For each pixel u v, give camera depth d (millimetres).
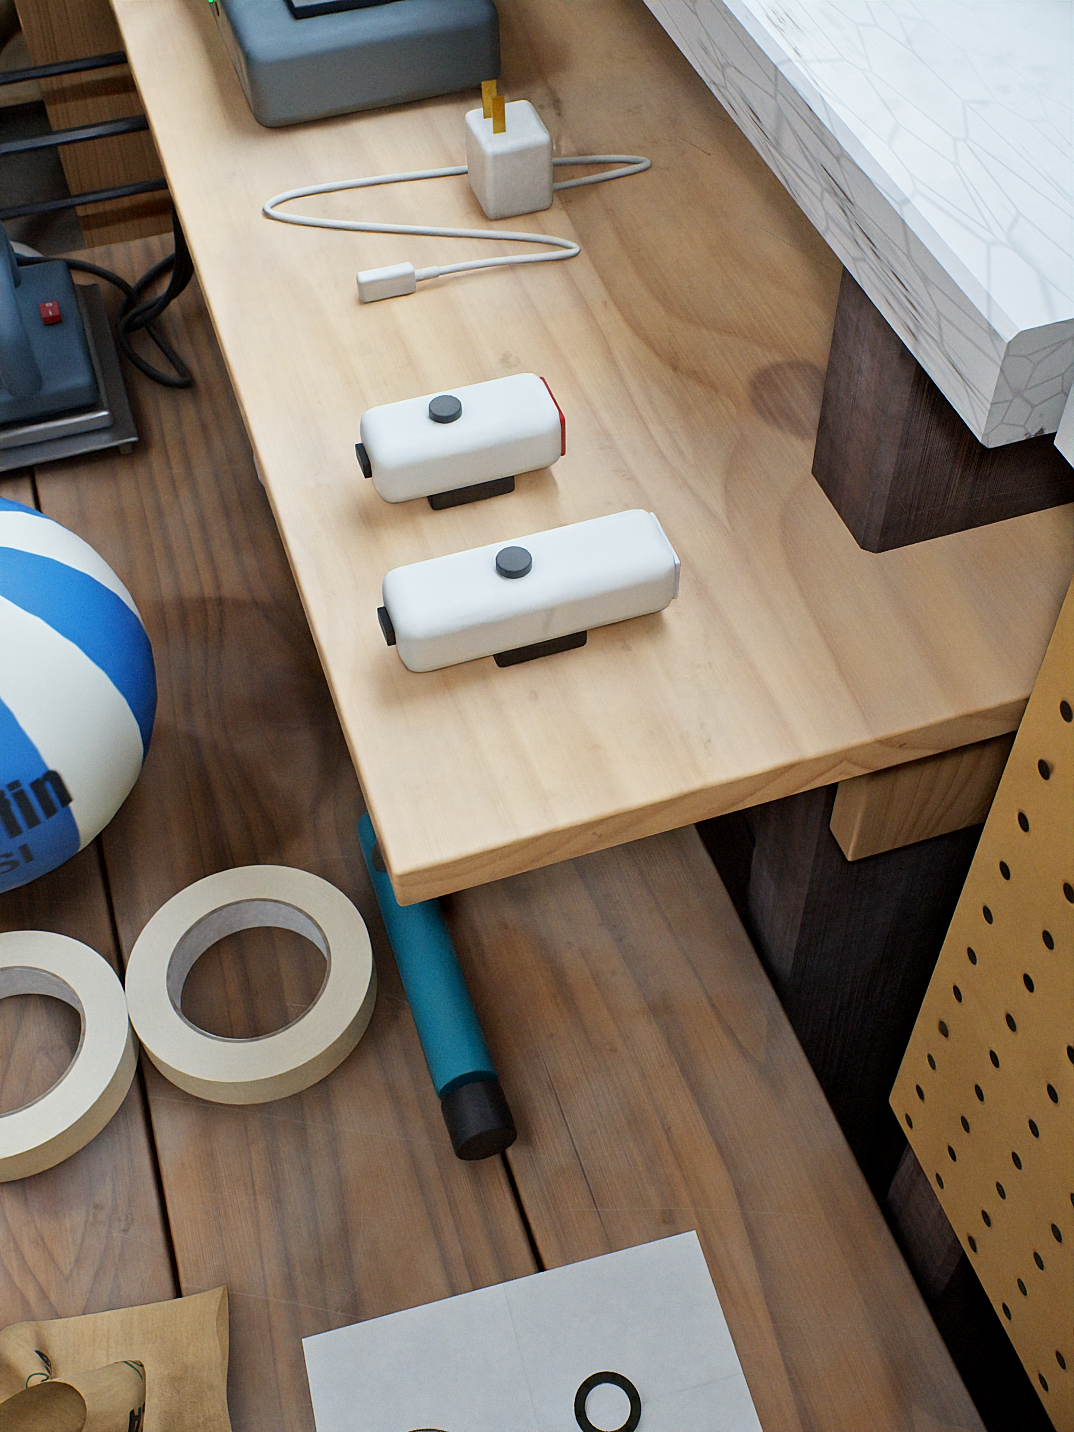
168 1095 745
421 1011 742
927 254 405
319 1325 675
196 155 719
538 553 504
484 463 551
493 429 545
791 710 504
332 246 672
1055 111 437
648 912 801
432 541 557
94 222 2058
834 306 636
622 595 504
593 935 793
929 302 411
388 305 644
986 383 393
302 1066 728
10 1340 654
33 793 701
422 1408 652
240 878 792
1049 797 430
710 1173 713
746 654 519
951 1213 589
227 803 852
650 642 524
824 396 545
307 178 705
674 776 488
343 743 876
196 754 874
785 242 664
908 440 508
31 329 1030
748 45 478
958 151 426
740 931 792
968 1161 559
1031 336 380
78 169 1998
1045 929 453
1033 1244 522
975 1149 549
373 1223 703
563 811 481
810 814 675
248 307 646
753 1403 650
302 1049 731
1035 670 512
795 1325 670
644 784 487
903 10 475
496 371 616
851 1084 917
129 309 1133
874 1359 660
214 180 706
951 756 599
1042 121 434
